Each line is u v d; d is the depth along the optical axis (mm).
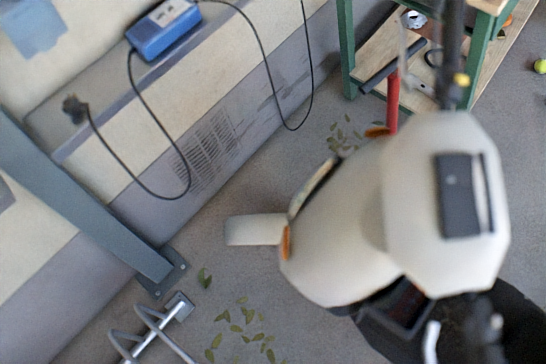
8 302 996
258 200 1632
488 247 578
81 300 1229
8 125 764
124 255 1192
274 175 1704
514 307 1091
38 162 848
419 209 609
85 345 1247
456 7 766
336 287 733
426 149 648
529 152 1742
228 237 1242
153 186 1332
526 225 1535
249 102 1599
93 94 923
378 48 1887
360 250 688
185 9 1024
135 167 1240
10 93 838
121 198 1229
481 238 582
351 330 1310
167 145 1325
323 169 989
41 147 891
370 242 682
